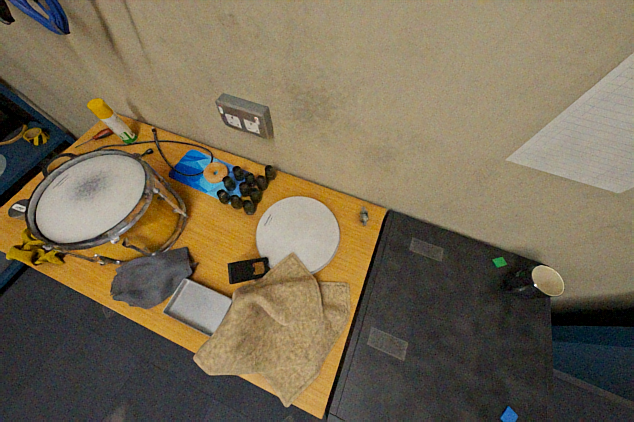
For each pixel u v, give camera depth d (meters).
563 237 0.599
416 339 0.605
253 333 0.525
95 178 0.590
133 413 1.230
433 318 0.627
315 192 0.798
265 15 0.418
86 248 0.523
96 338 1.381
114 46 0.644
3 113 1.499
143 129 0.918
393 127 0.515
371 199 0.799
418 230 0.740
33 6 0.633
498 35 0.321
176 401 1.254
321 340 0.580
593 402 1.270
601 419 1.238
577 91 0.339
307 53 0.448
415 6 0.329
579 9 0.274
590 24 0.281
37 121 1.594
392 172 0.641
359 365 0.579
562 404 1.265
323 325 0.594
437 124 0.468
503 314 0.634
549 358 0.589
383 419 0.533
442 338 0.607
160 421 1.217
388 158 0.602
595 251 0.598
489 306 0.642
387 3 0.338
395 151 0.572
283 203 0.753
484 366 0.580
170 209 0.680
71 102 1.090
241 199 0.783
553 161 0.439
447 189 0.615
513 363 0.584
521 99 0.375
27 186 0.798
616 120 0.349
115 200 0.563
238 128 0.676
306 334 0.581
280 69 0.501
